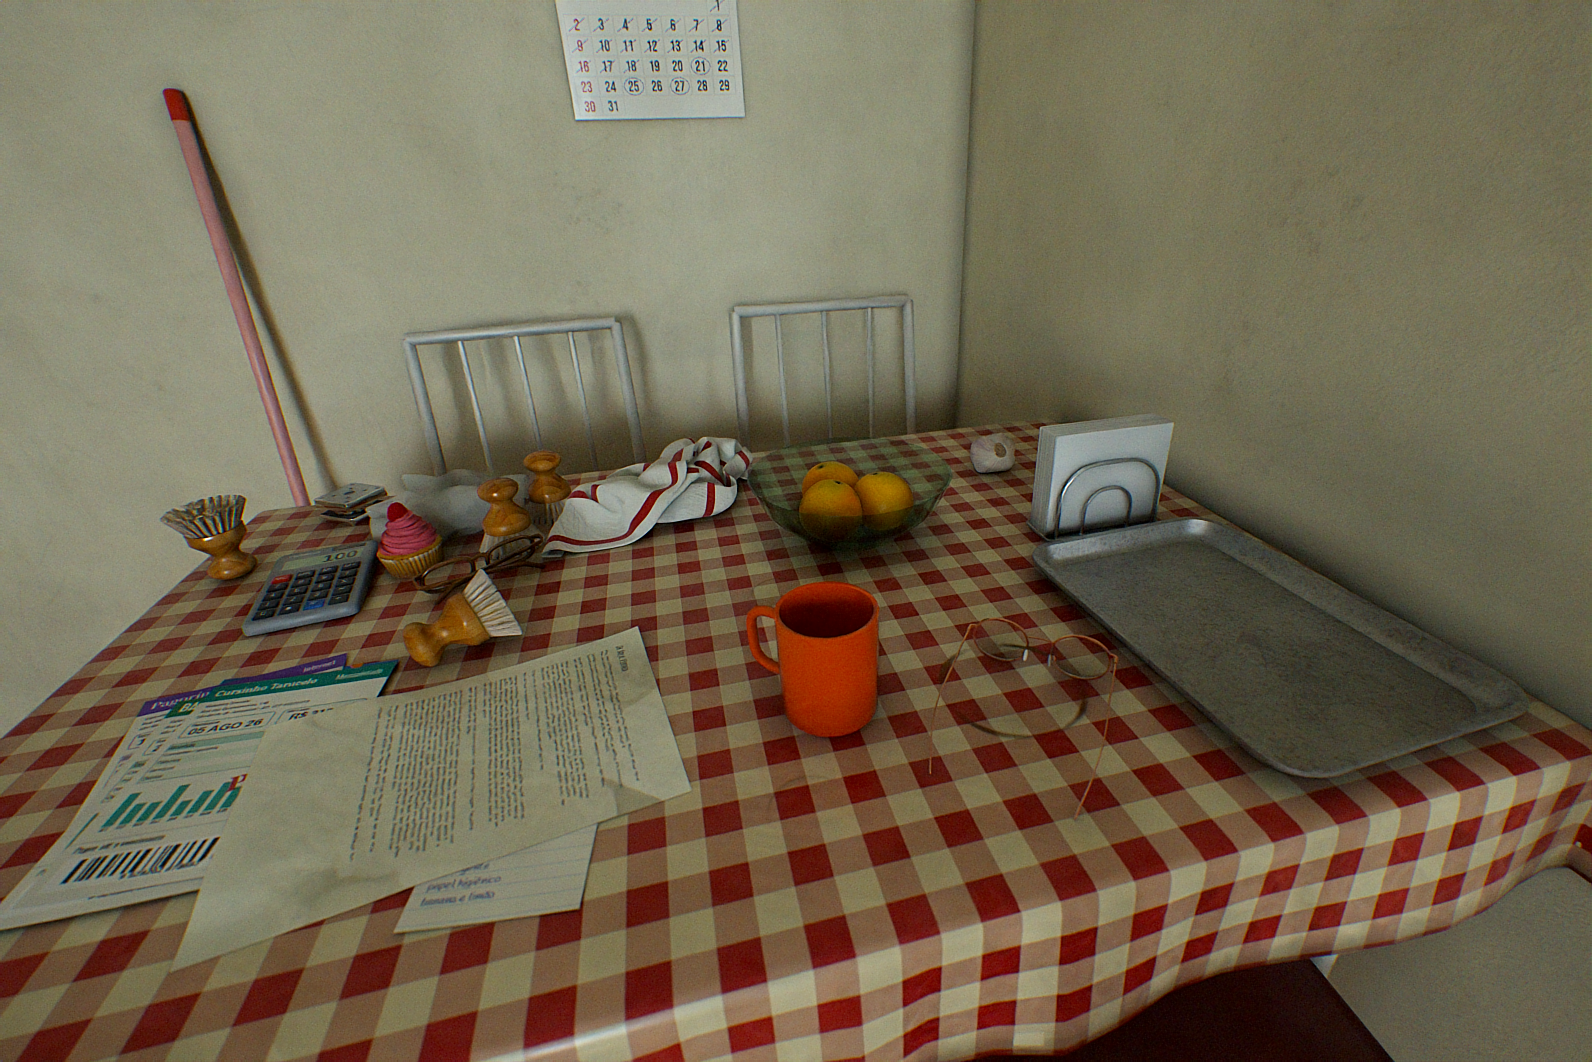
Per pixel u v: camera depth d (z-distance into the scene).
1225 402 0.848
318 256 1.222
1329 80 0.668
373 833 0.468
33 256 1.129
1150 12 0.879
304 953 0.396
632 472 0.918
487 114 1.194
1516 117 0.531
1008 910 0.406
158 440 1.282
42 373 1.197
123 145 1.098
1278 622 0.645
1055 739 0.525
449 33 1.136
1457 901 0.507
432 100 1.168
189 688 0.614
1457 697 0.549
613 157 1.266
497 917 0.411
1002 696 0.569
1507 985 0.624
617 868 0.439
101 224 1.133
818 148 1.342
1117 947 0.433
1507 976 0.623
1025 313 1.279
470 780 0.506
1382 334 0.652
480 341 1.343
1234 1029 0.597
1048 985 0.429
